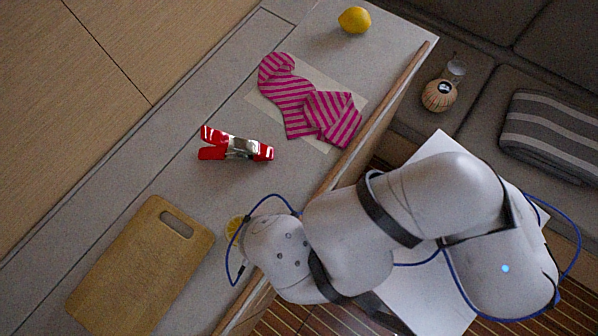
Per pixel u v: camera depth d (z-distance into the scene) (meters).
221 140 0.588
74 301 0.558
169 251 0.586
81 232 0.617
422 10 1.382
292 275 0.383
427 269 0.709
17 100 0.472
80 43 0.504
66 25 0.471
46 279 0.585
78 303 0.556
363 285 0.342
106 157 0.674
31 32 0.437
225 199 0.633
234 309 0.538
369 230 0.308
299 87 0.723
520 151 1.098
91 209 0.633
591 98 1.198
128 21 0.553
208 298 0.566
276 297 1.413
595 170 1.033
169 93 0.730
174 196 0.638
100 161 0.671
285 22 0.799
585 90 1.212
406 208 0.286
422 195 0.278
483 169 0.281
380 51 0.757
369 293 1.270
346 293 0.354
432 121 1.181
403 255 0.722
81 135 0.604
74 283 0.581
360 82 0.726
